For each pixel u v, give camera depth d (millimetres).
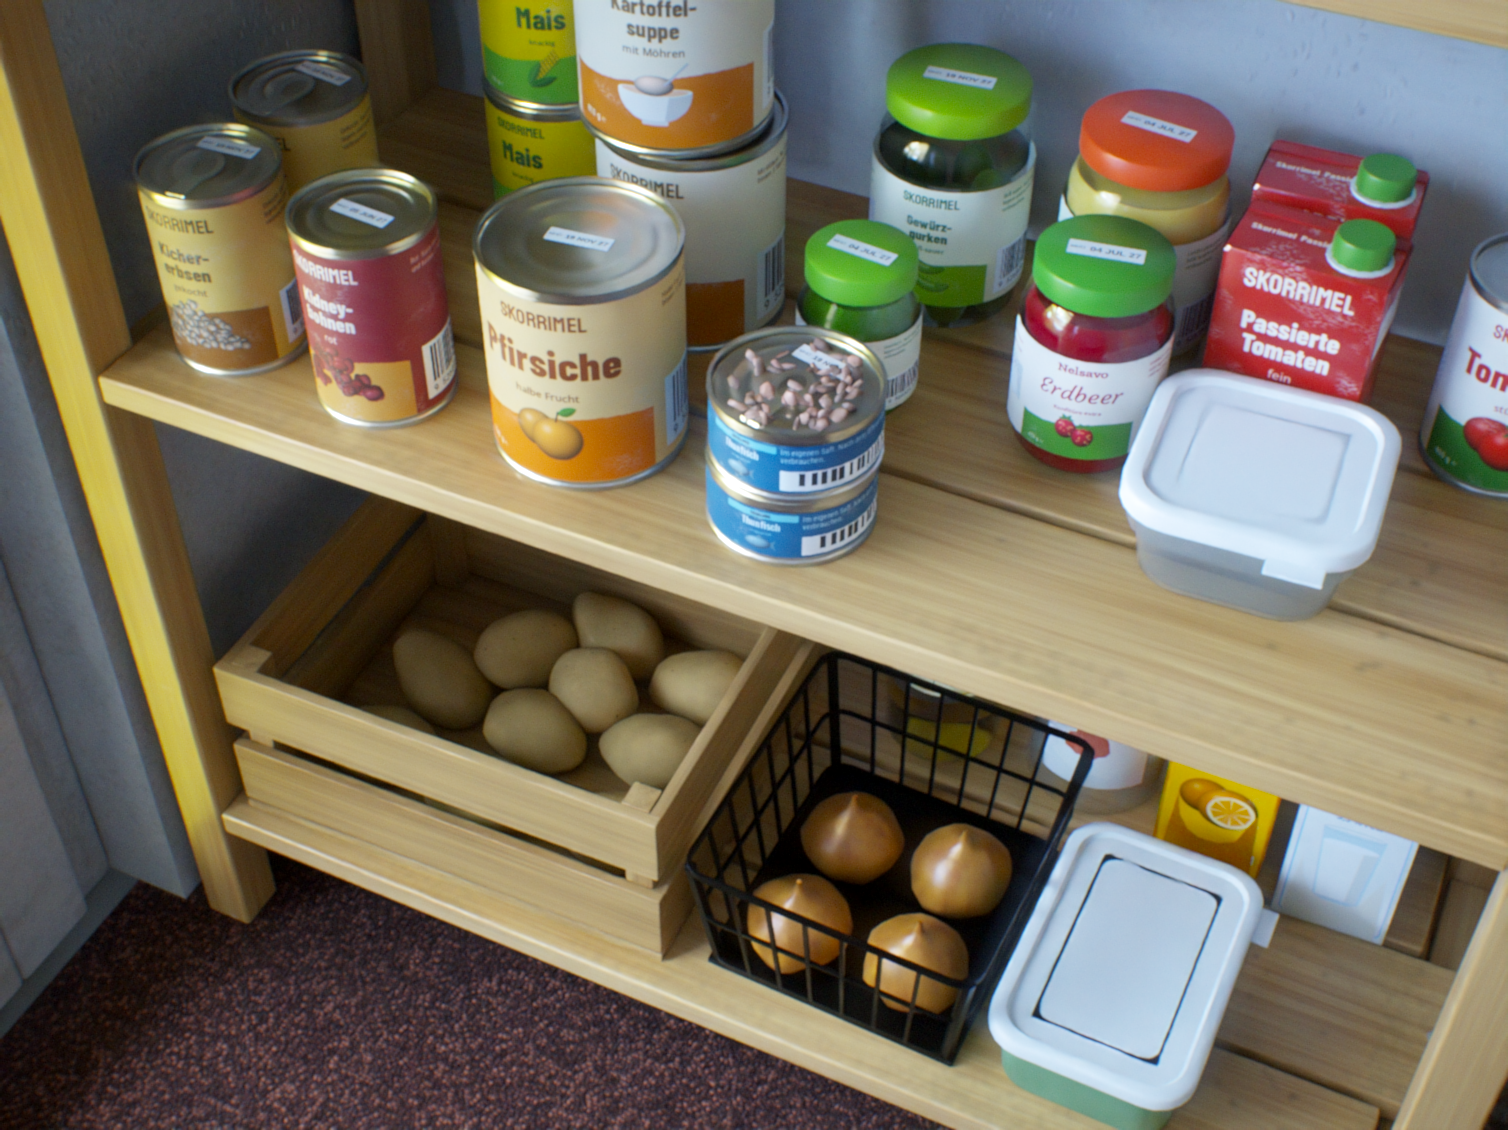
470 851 1213
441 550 1407
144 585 1147
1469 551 948
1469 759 852
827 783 1302
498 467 988
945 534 954
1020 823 1264
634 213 949
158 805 1316
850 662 1388
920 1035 1162
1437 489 981
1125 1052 1094
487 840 1197
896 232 979
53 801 1313
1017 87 998
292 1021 1311
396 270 949
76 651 1230
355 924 1368
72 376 1047
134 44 1072
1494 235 1042
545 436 956
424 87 1253
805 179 1214
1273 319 931
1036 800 1298
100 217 1089
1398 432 1013
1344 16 1003
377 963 1345
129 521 1111
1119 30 1061
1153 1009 1114
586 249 927
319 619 1291
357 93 1038
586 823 1141
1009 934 1156
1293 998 1188
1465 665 893
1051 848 1182
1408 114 1021
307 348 1058
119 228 1106
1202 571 936
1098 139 962
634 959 1205
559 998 1325
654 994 1191
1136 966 1135
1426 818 829
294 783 1249
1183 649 899
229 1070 1284
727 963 1193
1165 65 1062
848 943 1099
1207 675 887
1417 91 1011
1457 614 916
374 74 1242
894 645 903
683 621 1374
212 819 1292
